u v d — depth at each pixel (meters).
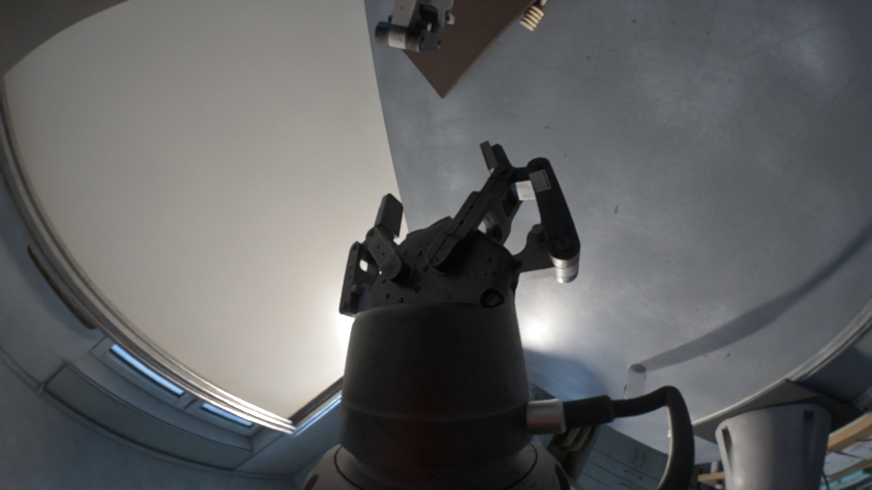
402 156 0.487
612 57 0.140
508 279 0.074
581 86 0.180
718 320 0.149
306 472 1.265
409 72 0.335
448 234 0.088
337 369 0.593
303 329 0.465
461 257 0.087
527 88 0.225
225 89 0.201
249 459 0.821
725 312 0.140
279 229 0.364
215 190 0.247
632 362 0.286
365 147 0.455
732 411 0.115
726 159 0.102
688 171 0.138
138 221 0.147
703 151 0.118
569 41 0.159
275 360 0.413
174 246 0.206
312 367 0.512
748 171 0.086
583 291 0.315
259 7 0.170
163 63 0.104
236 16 0.153
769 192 0.072
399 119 0.425
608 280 0.271
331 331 0.539
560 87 0.197
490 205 0.091
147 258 0.167
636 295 0.243
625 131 0.172
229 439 0.748
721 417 0.131
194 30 0.116
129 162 0.115
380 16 0.293
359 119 0.416
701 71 0.084
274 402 0.423
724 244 0.128
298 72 0.281
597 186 0.228
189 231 0.225
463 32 0.206
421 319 0.054
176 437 0.412
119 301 0.123
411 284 0.094
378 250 0.114
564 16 0.144
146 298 0.168
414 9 0.065
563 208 0.071
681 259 0.177
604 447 0.992
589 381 0.396
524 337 0.502
